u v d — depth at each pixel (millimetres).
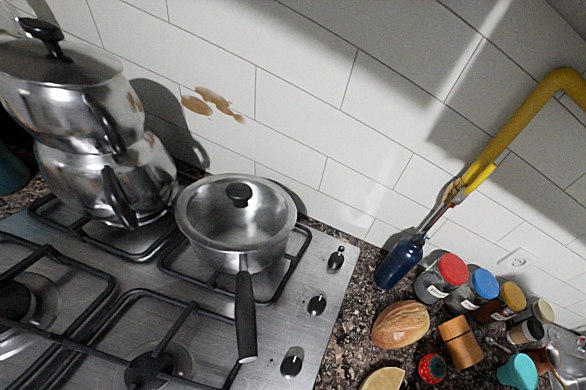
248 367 347
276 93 360
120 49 314
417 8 262
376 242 623
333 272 519
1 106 295
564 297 716
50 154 232
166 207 376
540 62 287
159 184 338
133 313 306
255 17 282
